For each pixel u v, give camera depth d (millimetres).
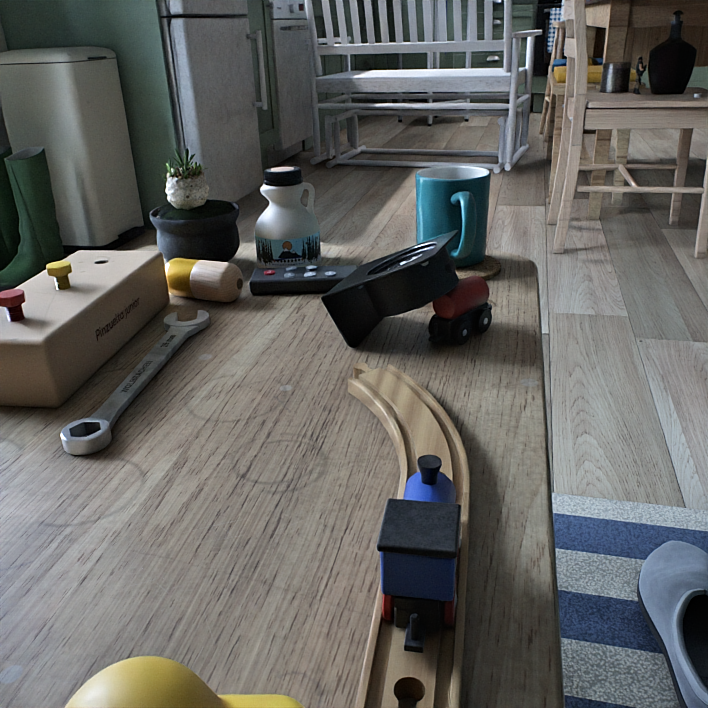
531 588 338
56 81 2157
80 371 543
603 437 1239
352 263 808
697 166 3382
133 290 628
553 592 336
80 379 543
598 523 1024
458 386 527
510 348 585
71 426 471
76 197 2310
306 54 3860
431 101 4951
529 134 4507
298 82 3760
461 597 318
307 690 290
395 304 563
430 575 283
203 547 373
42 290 592
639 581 888
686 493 1087
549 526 379
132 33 2367
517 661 300
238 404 514
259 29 3244
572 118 2052
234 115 2779
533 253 2224
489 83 3237
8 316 529
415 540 281
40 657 311
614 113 2016
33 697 292
